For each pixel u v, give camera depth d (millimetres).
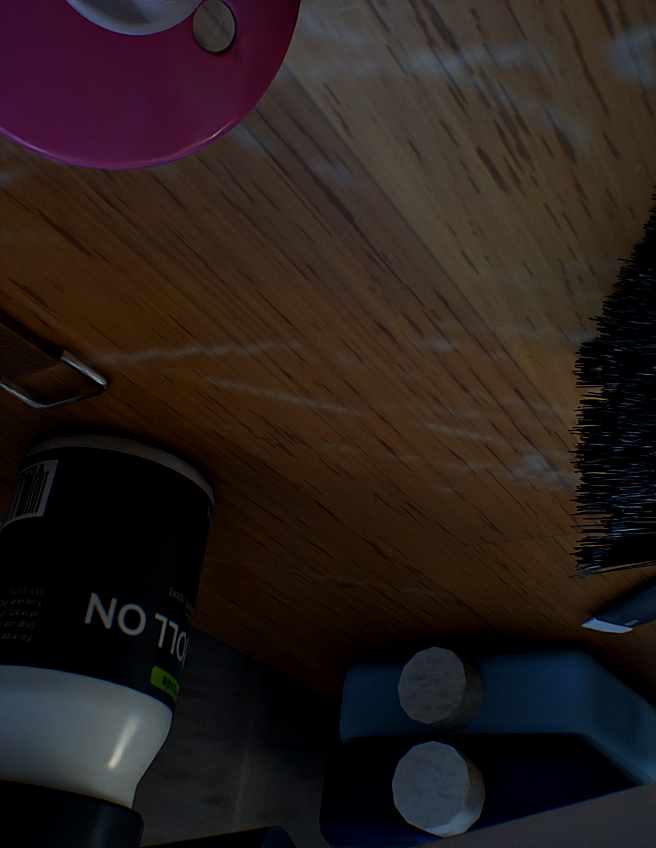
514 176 145
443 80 132
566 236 155
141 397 215
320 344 189
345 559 279
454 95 134
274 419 216
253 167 150
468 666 317
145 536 220
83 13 94
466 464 222
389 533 260
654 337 139
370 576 288
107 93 101
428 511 246
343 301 176
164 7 96
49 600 209
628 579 266
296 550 278
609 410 158
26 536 218
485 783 293
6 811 191
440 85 133
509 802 287
